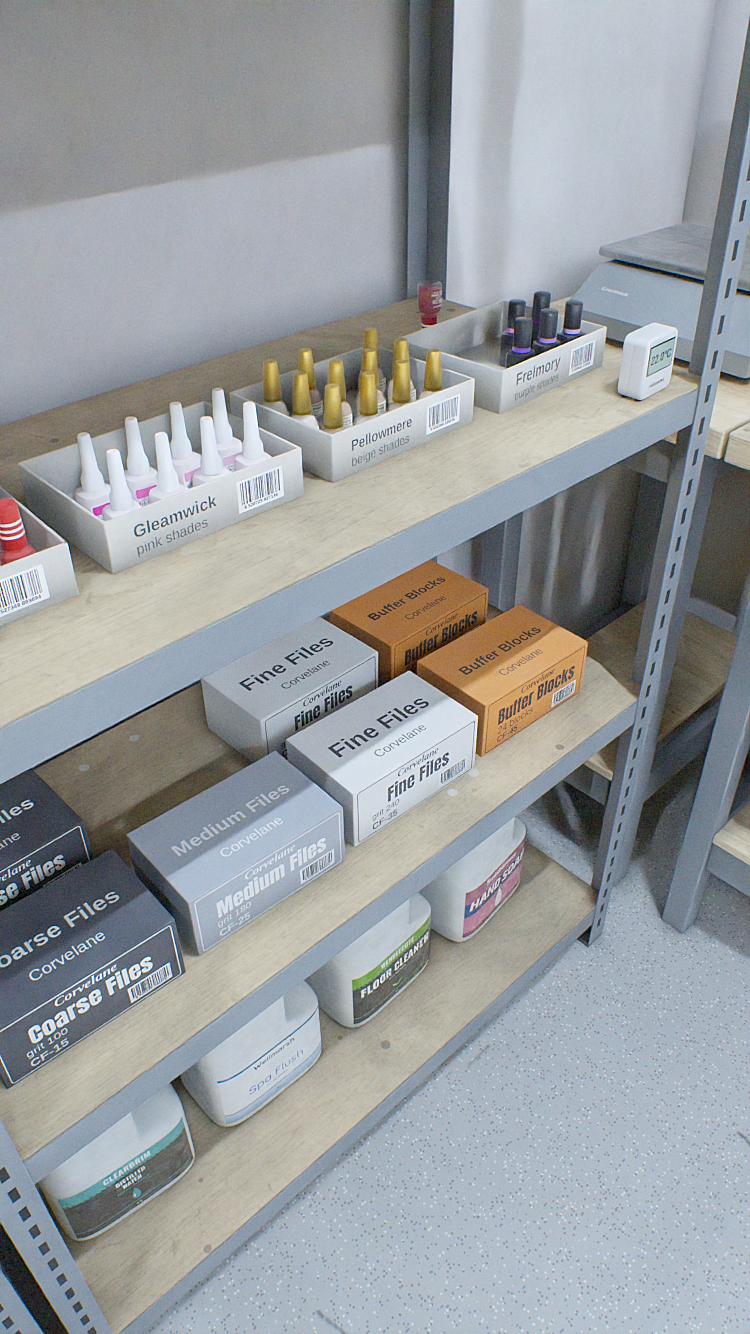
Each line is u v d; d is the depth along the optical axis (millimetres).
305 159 1117
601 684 1332
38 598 701
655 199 1624
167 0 924
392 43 1126
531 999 1550
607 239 1581
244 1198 1209
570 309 1038
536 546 1849
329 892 1051
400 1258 1241
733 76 1533
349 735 1126
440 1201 1299
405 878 1068
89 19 883
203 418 774
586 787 1683
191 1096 1319
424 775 1131
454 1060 1467
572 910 1567
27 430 967
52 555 693
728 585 1970
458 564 1696
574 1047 1481
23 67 863
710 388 1053
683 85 1540
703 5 1485
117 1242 1166
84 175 948
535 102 1330
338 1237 1263
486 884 1470
